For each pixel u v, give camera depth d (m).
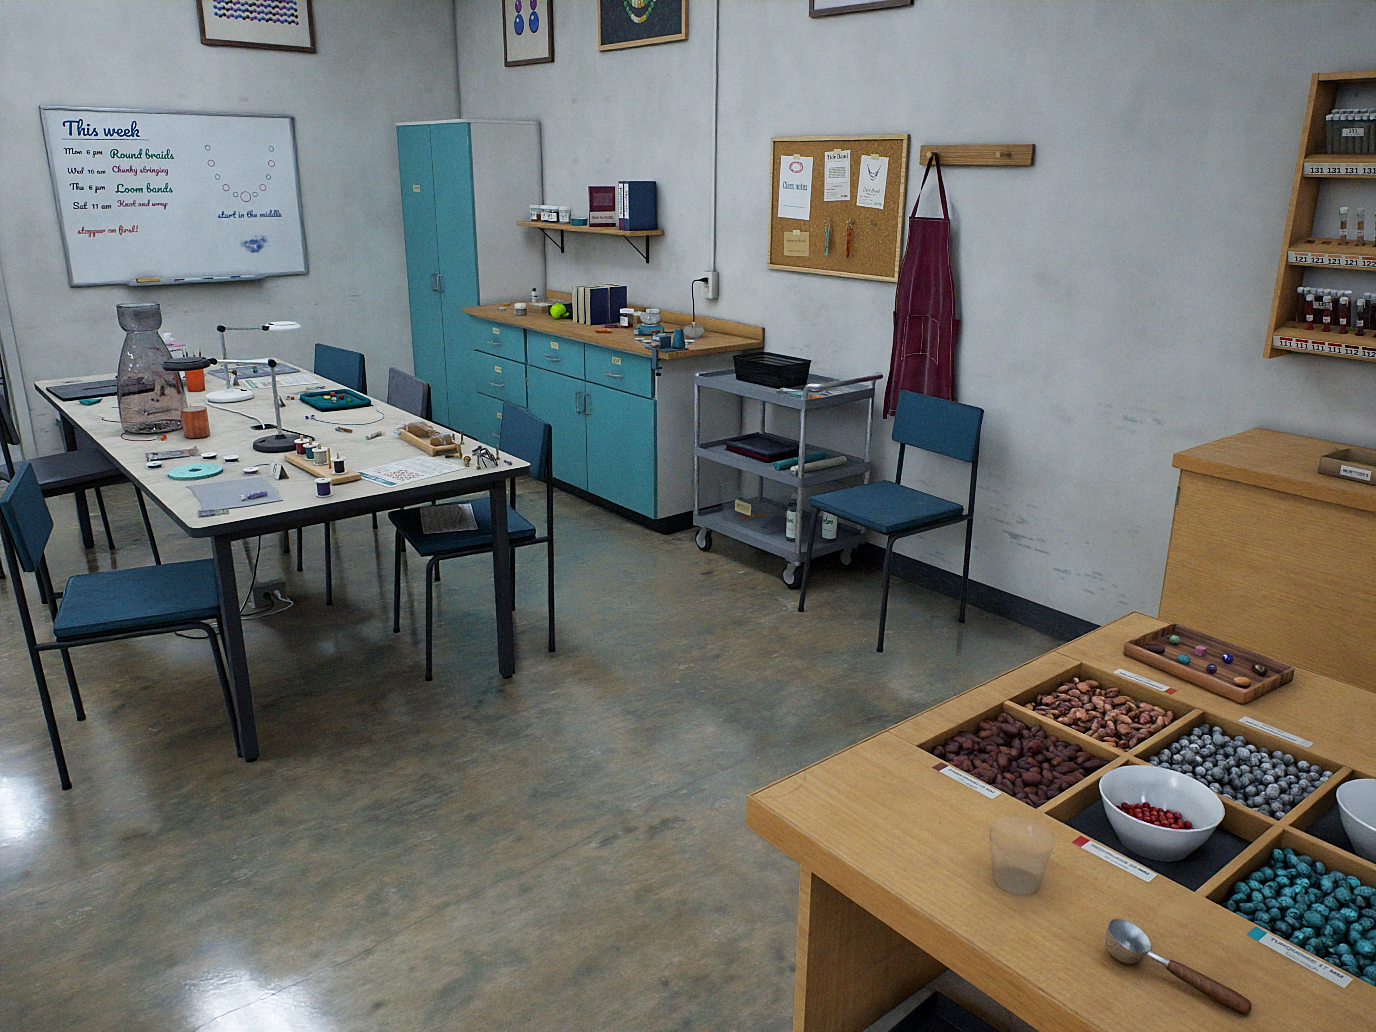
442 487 3.095
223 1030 2.073
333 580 4.310
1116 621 1.794
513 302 6.016
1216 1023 0.948
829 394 4.163
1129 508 3.541
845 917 1.374
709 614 4.021
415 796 2.845
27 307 5.333
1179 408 3.343
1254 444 2.965
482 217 5.768
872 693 3.429
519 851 2.622
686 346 4.602
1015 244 3.688
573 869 2.557
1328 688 1.566
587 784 2.909
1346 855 1.184
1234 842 1.267
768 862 2.590
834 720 3.259
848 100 4.142
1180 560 2.921
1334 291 2.838
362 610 4.024
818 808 1.260
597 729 3.193
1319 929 1.106
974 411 3.759
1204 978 0.975
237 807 2.789
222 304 5.917
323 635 3.808
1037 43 3.483
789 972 2.237
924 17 3.801
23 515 2.722
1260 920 1.104
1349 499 2.543
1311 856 1.213
